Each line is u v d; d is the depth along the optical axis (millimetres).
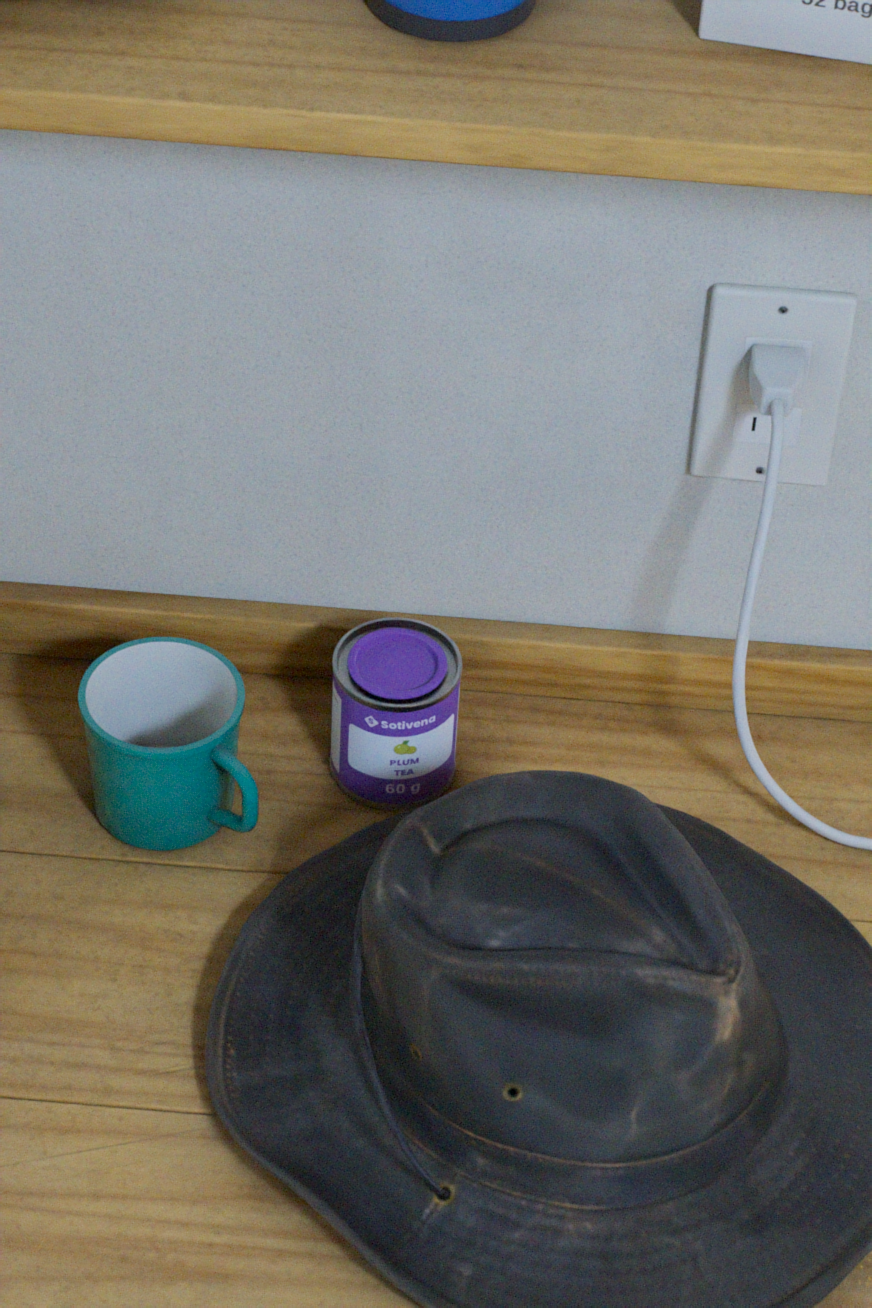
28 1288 1542
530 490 1757
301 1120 1609
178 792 1704
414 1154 1564
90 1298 1540
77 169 1639
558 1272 1547
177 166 1633
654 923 1542
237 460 1758
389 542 1789
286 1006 1656
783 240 1636
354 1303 1544
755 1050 1551
